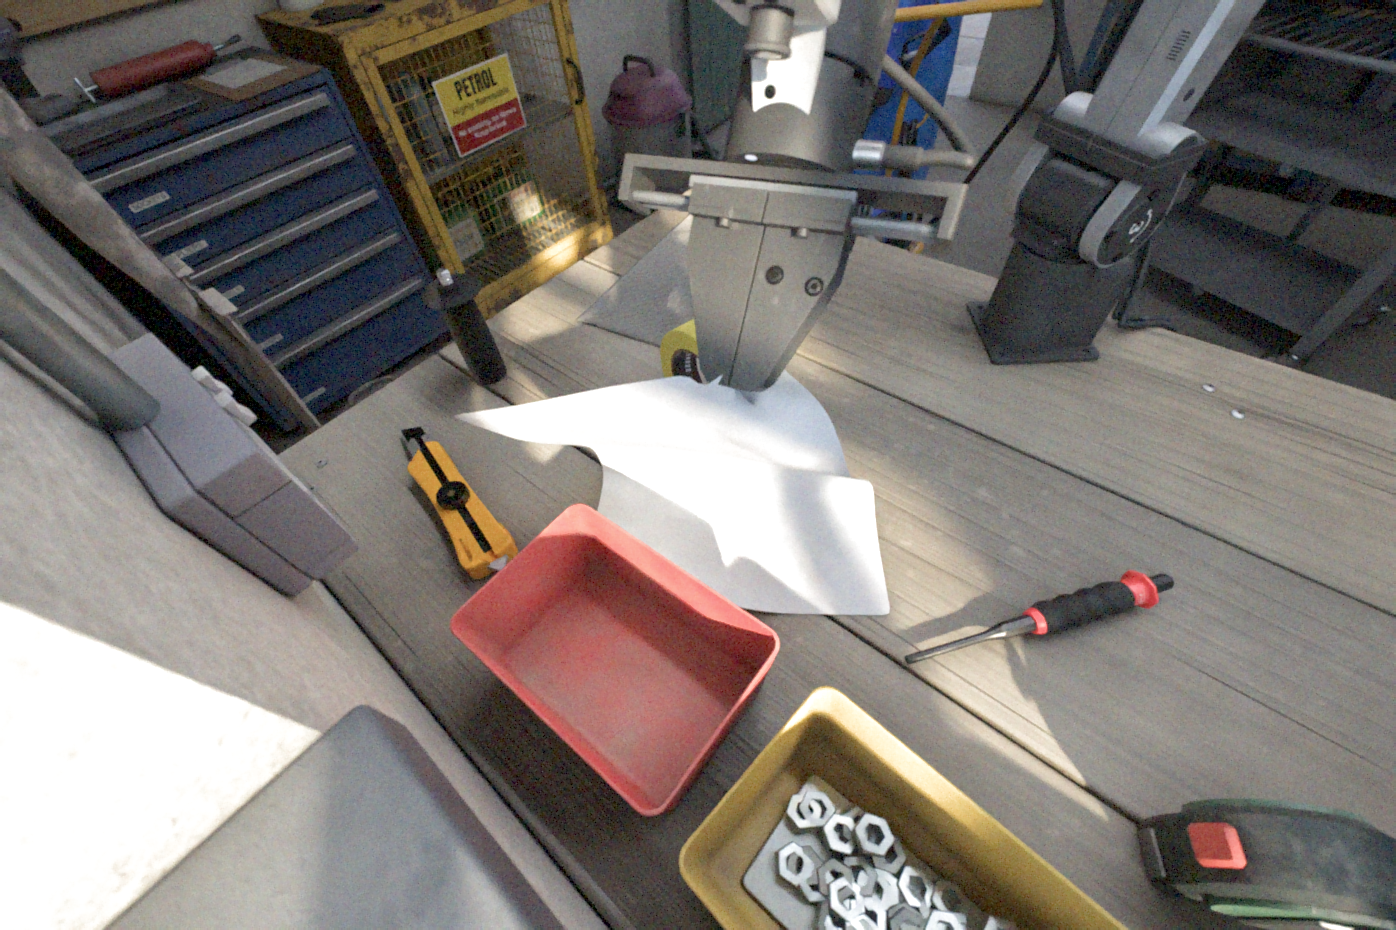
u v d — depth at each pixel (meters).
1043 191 0.426
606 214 2.279
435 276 2.191
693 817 0.312
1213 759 0.305
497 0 1.600
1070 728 0.321
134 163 1.233
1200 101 1.579
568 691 0.359
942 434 0.461
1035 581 0.377
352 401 1.437
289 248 1.546
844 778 0.315
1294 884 0.220
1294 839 0.227
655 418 0.301
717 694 0.349
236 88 1.378
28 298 0.219
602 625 0.384
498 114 1.763
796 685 0.350
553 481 0.469
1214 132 1.514
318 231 1.578
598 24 2.385
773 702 0.345
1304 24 1.541
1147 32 0.353
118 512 0.192
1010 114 2.816
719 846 0.295
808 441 0.288
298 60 1.486
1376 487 0.395
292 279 1.589
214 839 0.163
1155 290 1.901
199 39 1.545
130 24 1.442
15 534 0.126
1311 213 1.699
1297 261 1.713
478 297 2.023
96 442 0.238
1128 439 0.440
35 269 0.549
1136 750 0.311
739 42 2.893
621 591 0.399
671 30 2.672
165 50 1.460
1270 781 0.297
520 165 2.424
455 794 0.185
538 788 0.328
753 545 0.413
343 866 0.156
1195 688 0.328
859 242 0.643
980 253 2.123
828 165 0.225
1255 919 0.247
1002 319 0.497
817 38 0.200
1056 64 2.666
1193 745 0.310
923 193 0.218
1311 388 0.454
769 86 0.217
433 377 0.567
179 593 0.178
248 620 0.213
